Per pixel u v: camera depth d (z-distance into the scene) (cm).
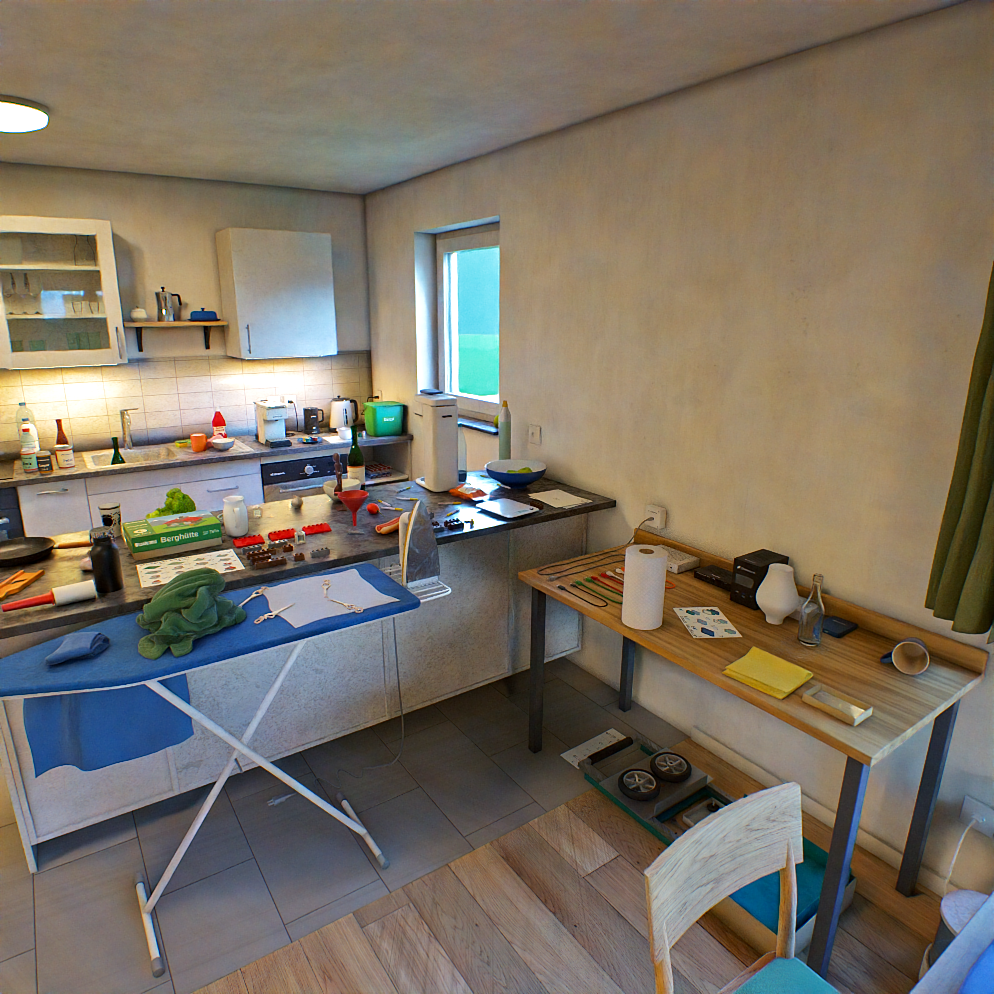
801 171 199.1
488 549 278.0
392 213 415.1
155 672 152.7
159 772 218.9
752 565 211.5
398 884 200.5
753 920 178.0
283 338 400.8
